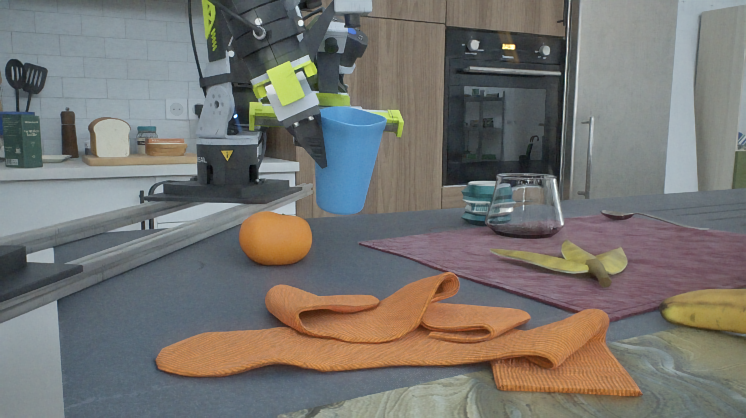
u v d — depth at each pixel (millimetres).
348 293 503
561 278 544
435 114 2360
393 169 2307
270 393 317
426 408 297
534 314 451
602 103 2650
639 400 307
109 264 542
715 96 3759
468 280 547
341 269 584
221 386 325
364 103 2217
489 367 353
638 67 2721
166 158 1950
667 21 2767
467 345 369
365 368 347
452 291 412
